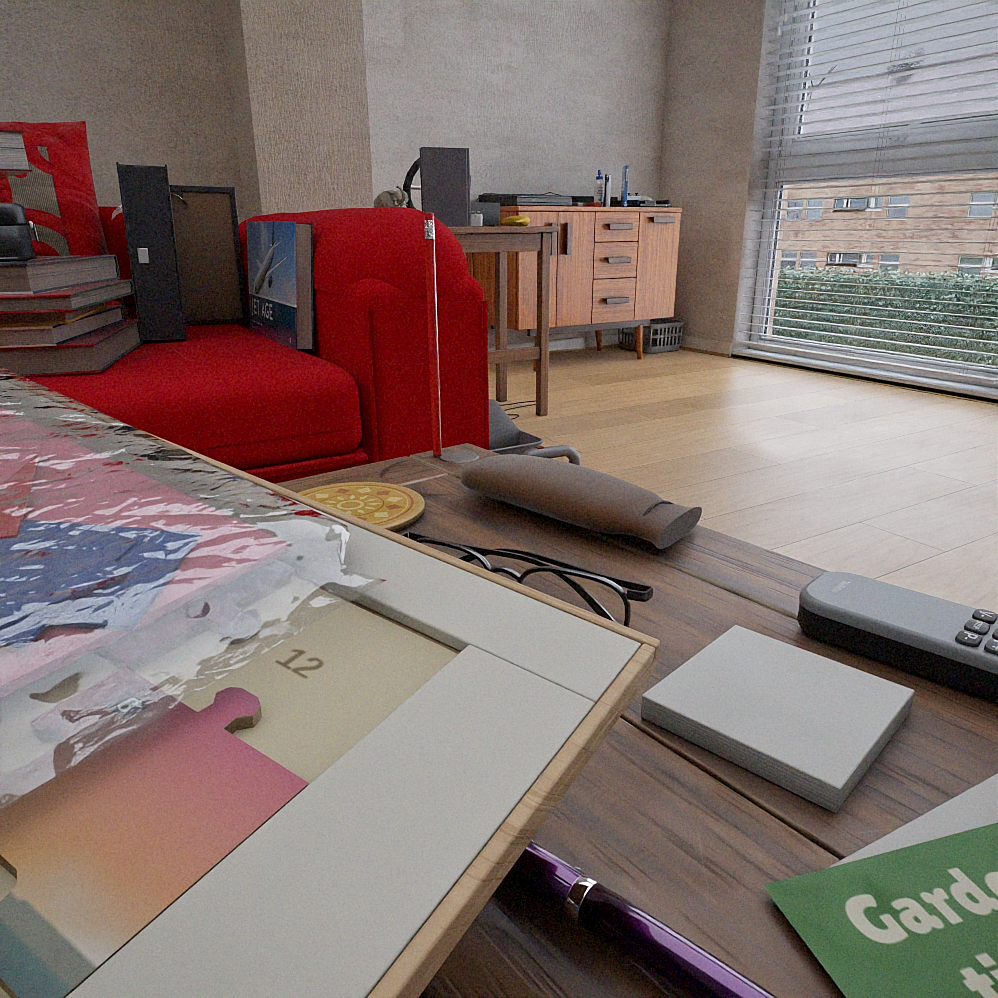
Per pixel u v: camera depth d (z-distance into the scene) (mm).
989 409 2682
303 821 148
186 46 1854
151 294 1286
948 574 1418
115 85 1803
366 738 169
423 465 612
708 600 390
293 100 1853
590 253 3328
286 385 1045
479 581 230
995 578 1401
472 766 164
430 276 581
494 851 145
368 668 197
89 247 1462
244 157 1935
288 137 1872
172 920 128
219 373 1039
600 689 190
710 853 233
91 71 1771
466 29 3227
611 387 3087
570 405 2780
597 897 202
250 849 142
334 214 1257
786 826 243
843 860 227
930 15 2731
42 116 1748
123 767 157
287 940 127
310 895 134
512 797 157
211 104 1917
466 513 510
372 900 134
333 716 180
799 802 253
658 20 3698
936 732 288
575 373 3386
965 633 313
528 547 456
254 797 153
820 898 213
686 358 3753
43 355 1019
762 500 1806
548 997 190
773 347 3565
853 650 338
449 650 206
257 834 145
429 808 153
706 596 394
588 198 3648
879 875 220
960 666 307
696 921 210
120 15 1769
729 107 3522
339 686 190
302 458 1093
